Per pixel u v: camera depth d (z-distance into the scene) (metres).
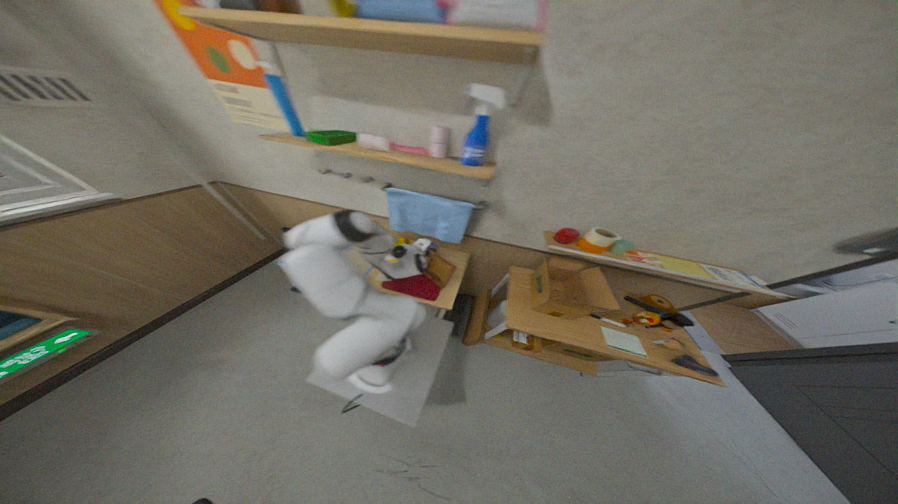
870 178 0.448
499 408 1.038
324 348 0.358
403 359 0.588
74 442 0.799
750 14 0.330
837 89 0.366
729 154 0.479
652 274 0.863
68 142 0.742
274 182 1.049
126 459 0.778
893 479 0.825
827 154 0.436
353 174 0.854
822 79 0.362
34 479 0.720
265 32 0.460
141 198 0.944
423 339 0.701
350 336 0.371
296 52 0.546
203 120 0.833
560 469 0.880
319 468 0.810
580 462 0.905
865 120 0.386
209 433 0.858
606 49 0.399
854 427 0.924
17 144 0.666
